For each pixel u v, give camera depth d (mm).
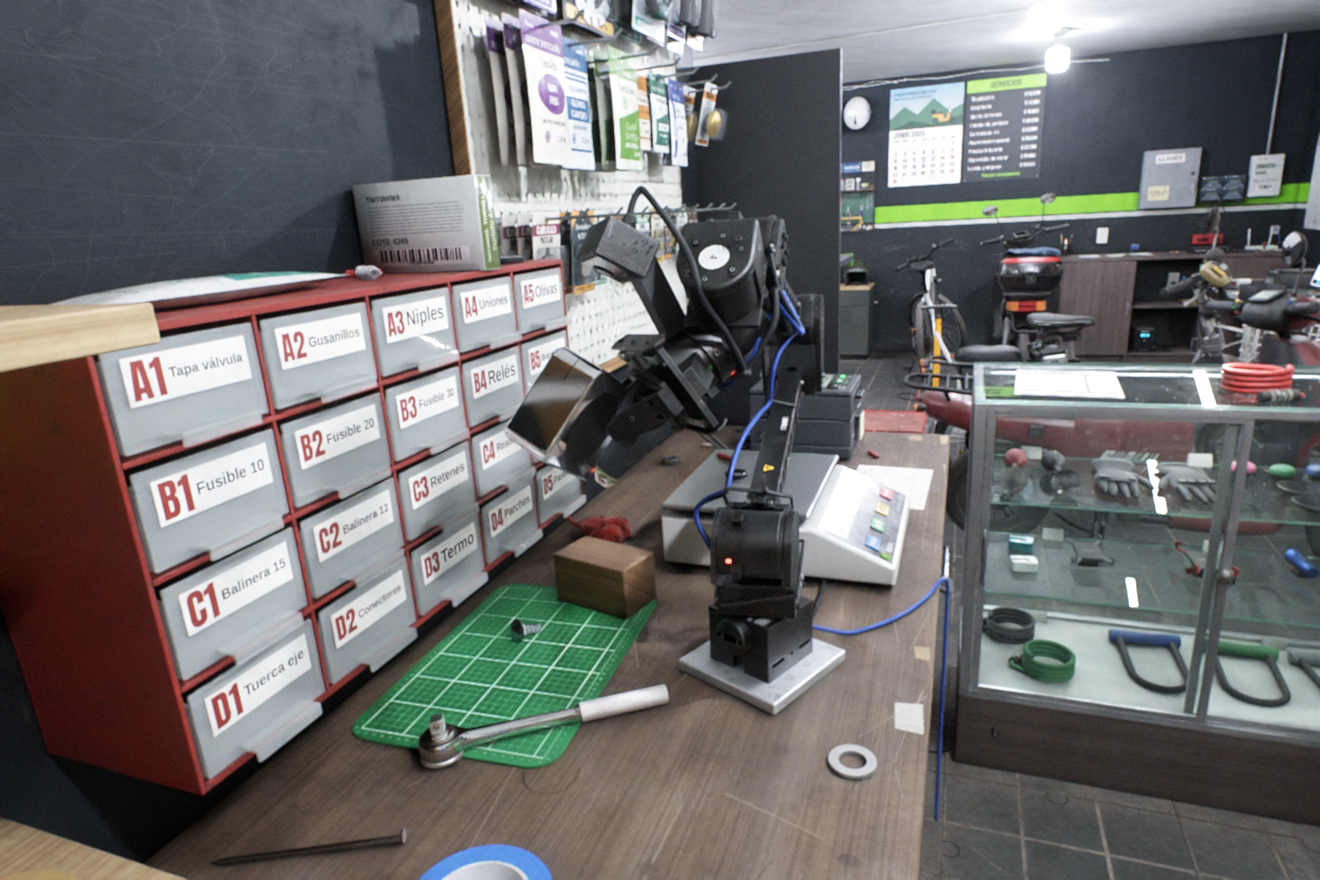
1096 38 5585
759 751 763
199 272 697
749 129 1892
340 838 684
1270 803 1765
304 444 607
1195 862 1673
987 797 1886
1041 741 1911
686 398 634
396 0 916
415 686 900
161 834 688
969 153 6766
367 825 698
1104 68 6267
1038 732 1908
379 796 732
